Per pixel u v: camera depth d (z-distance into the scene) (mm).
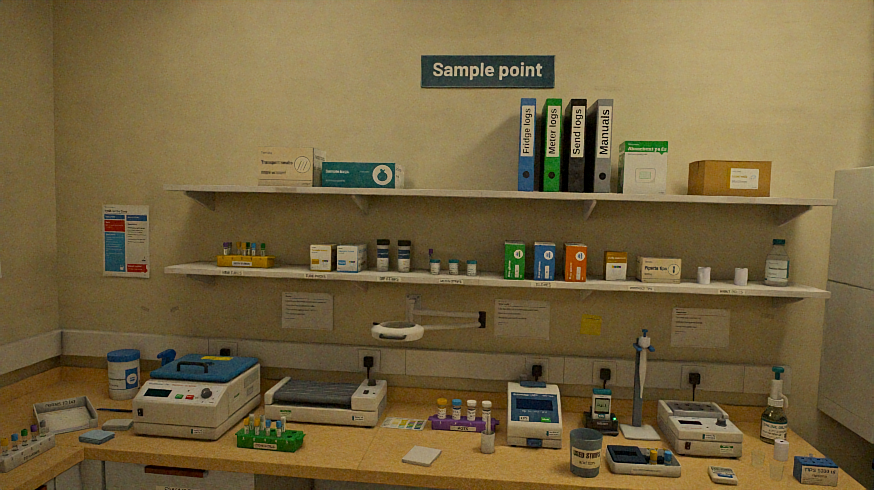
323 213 2326
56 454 1769
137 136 2387
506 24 2197
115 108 2389
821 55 2085
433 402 2311
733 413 2189
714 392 2212
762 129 2125
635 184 1997
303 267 2239
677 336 2207
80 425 1972
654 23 2139
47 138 2391
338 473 1743
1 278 2186
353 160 2297
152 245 2414
